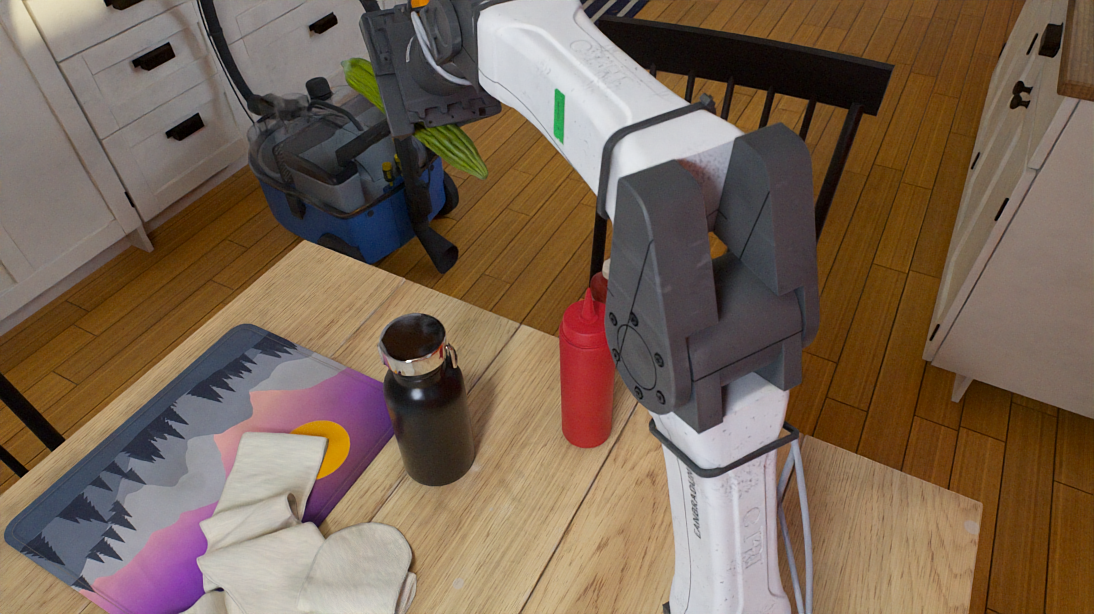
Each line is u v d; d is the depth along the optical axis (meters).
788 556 0.495
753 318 0.349
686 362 0.335
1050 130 1.252
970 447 1.635
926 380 1.768
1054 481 1.574
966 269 1.539
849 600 0.642
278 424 0.778
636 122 0.339
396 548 0.675
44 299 1.985
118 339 1.902
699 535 0.425
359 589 0.629
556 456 0.748
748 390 0.381
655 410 0.364
